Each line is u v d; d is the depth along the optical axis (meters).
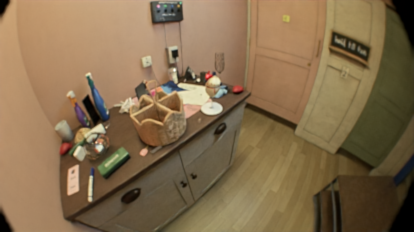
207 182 0.969
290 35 1.092
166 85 0.843
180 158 0.567
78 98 0.533
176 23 0.790
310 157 1.246
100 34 0.491
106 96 0.666
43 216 0.102
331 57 0.841
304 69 1.161
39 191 0.148
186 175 0.656
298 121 1.477
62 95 0.450
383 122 0.473
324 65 0.943
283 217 0.790
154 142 0.446
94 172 0.350
